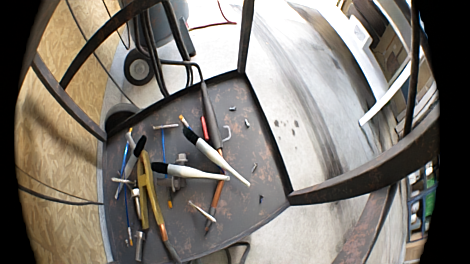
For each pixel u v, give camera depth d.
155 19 0.377
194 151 0.344
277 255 0.366
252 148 0.352
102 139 0.300
